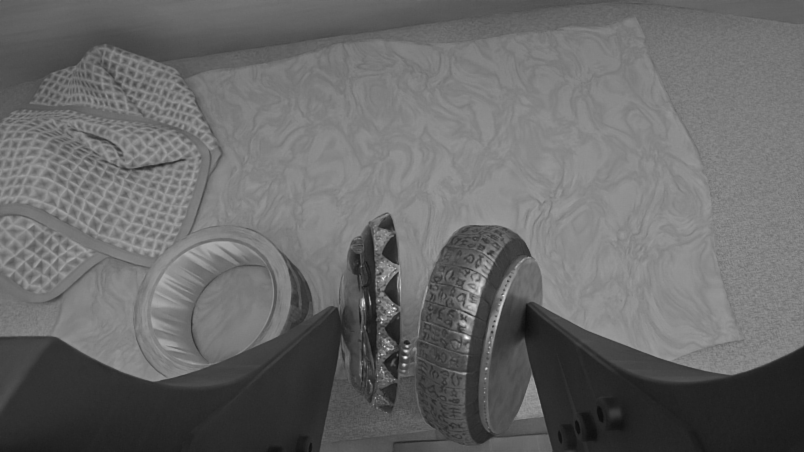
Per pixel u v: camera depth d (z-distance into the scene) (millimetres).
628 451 79
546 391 128
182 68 431
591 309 313
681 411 64
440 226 346
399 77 406
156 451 58
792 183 340
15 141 328
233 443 77
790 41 393
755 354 295
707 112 370
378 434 298
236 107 406
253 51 433
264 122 397
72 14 408
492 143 372
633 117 372
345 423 296
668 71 389
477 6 450
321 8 433
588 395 96
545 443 1055
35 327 338
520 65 402
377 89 403
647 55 396
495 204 350
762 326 301
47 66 457
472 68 404
